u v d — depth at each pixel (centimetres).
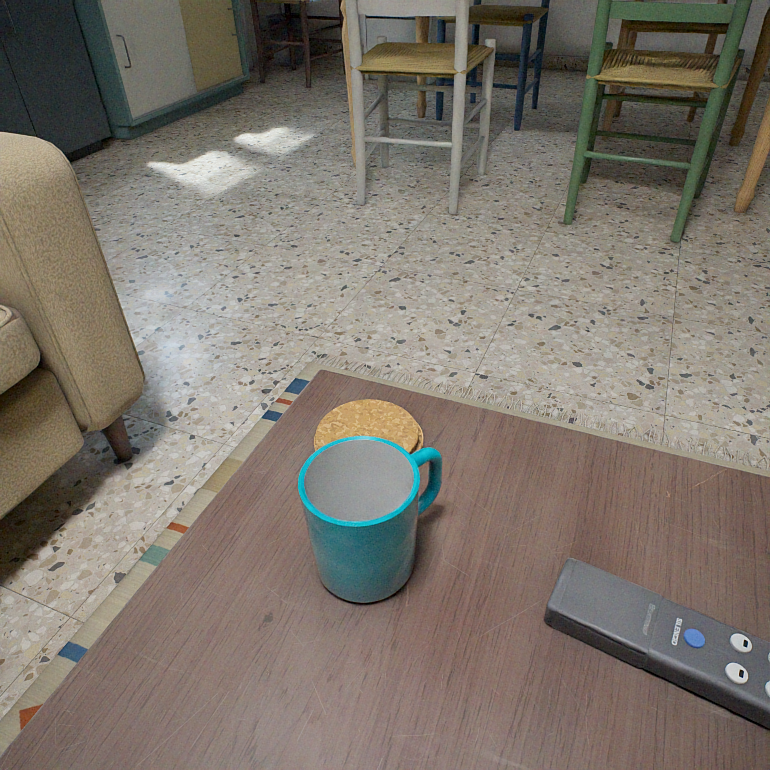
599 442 56.3
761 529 48.2
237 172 243.6
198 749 36.5
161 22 277.7
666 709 37.7
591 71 170.8
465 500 51.2
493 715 37.6
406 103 321.9
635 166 238.9
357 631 42.2
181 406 129.6
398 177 235.1
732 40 152.9
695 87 163.4
